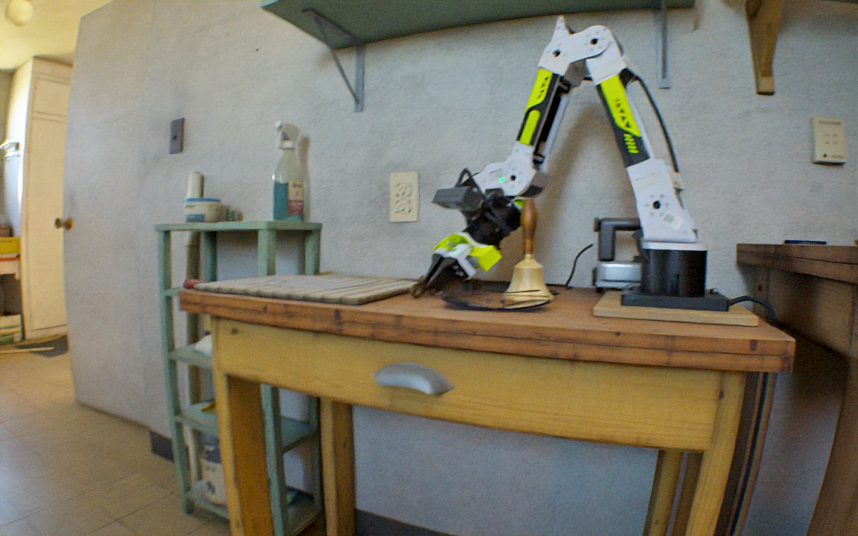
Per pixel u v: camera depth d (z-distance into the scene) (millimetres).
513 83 951
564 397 515
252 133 1270
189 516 1218
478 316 556
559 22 647
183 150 1408
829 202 692
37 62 2995
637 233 588
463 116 1004
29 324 3147
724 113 772
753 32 711
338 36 1043
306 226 1115
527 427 535
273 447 1035
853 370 362
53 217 3329
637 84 842
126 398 1841
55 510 1100
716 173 790
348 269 1154
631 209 868
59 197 3367
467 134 1003
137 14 1705
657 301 542
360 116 1115
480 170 996
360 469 1180
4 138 3243
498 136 974
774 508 751
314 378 665
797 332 605
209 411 1247
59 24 2548
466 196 678
